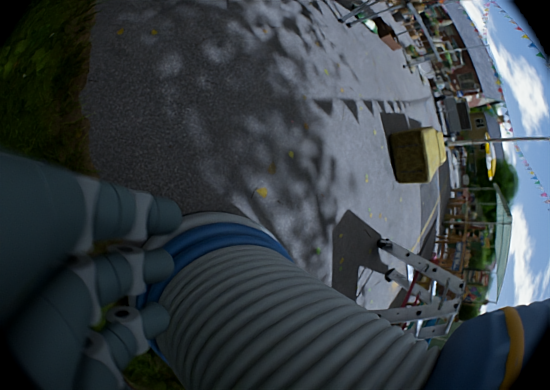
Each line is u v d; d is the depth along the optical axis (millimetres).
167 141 609
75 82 380
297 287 322
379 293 1499
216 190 711
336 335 207
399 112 1819
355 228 1201
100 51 416
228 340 230
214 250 456
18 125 235
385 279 1551
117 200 69
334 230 1077
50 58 270
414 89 2527
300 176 934
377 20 1727
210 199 698
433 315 699
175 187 628
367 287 1346
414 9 829
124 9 422
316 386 145
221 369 201
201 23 639
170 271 121
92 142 456
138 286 95
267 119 834
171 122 613
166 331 309
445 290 756
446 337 2467
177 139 629
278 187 863
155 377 501
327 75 1085
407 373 118
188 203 653
